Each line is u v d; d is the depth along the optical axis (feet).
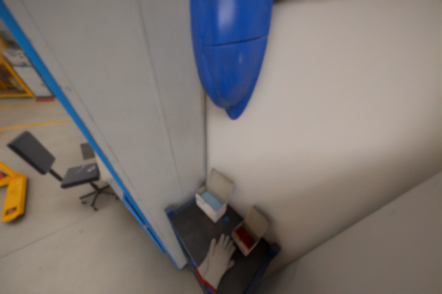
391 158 0.727
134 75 1.061
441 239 0.409
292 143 1.102
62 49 0.769
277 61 0.942
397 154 0.705
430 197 0.522
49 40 0.726
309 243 1.400
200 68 0.996
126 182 1.456
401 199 0.647
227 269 1.630
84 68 0.861
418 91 0.587
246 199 1.949
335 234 1.145
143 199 1.750
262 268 1.709
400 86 0.615
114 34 0.882
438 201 0.485
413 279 0.412
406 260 0.462
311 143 0.994
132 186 1.534
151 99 1.235
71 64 0.817
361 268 0.612
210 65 0.905
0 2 0.606
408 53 0.568
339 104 0.794
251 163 1.562
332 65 0.750
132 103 1.143
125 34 0.918
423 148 0.637
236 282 1.540
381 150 0.742
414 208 0.555
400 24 0.556
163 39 1.083
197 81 1.484
